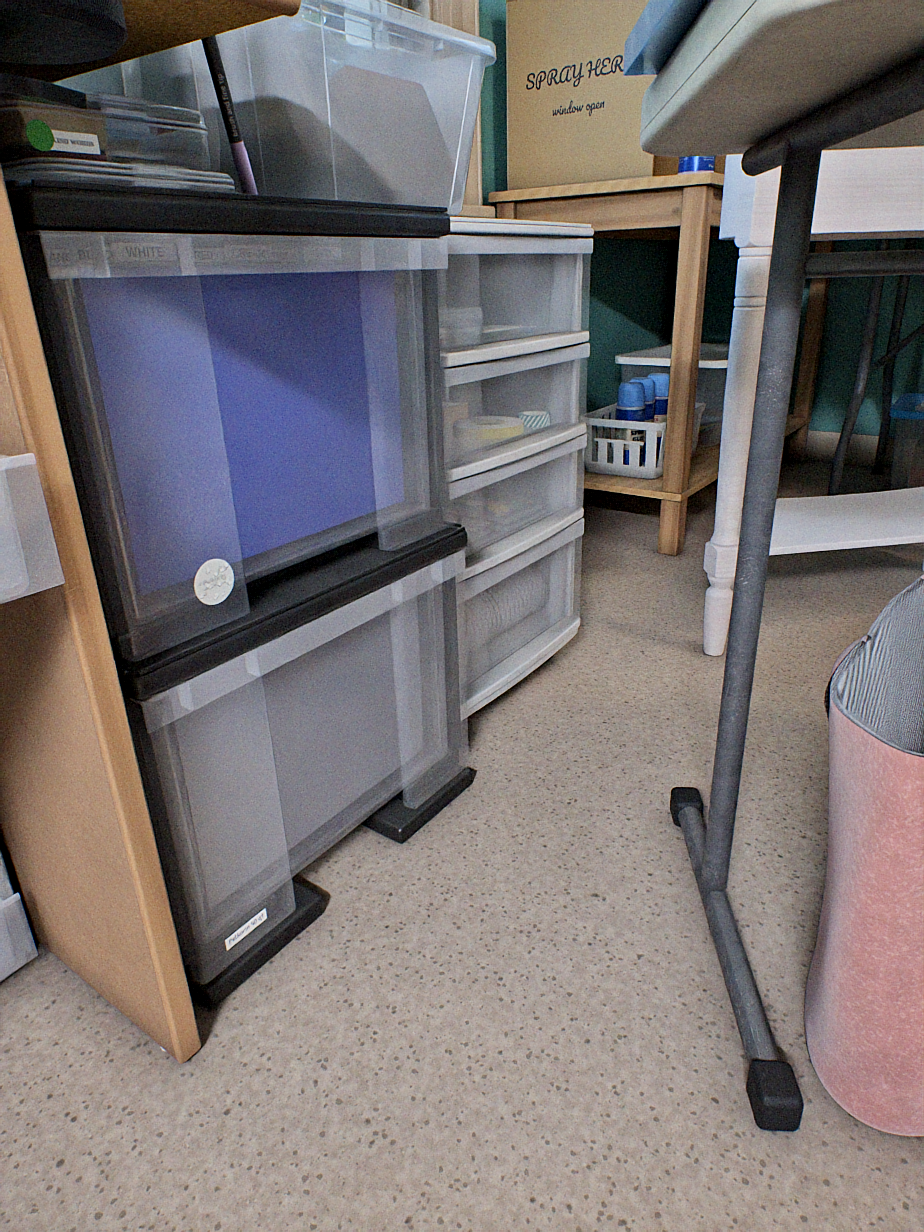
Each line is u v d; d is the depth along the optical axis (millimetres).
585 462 1853
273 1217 536
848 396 2393
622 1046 644
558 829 894
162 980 599
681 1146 571
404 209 684
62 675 519
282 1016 679
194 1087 623
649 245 2382
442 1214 534
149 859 565
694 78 442
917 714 754
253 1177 559
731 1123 585
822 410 2448
